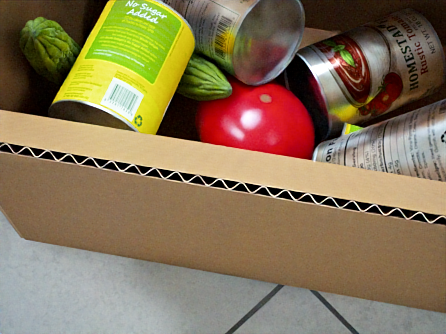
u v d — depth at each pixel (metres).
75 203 0.490
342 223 0.437
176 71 0.519
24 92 0.534
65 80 0.499
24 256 0.586
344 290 0.560
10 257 0.585
